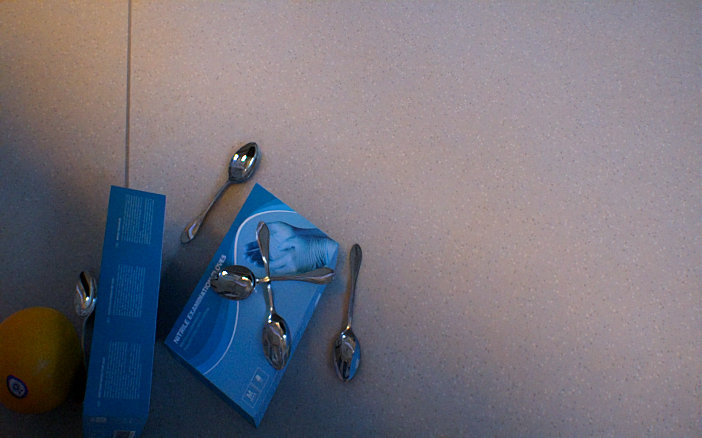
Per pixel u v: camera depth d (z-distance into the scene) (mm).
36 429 572
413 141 720
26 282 627
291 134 715
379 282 648
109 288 499
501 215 688
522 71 770
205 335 559
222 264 587
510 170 712
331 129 721
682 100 766
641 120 750
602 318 645
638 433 600
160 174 685
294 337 572
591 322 643
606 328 641
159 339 611
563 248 675
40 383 517
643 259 675
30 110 709
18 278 629
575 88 764
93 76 733
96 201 668
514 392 609
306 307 574
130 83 731
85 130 702
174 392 592
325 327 625
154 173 685
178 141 703
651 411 609
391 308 637
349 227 672
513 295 650
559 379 617
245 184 686
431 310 639
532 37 793
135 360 488
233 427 582
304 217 673
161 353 606
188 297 630
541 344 630
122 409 470
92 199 668
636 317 648
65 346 538
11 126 699
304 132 717
